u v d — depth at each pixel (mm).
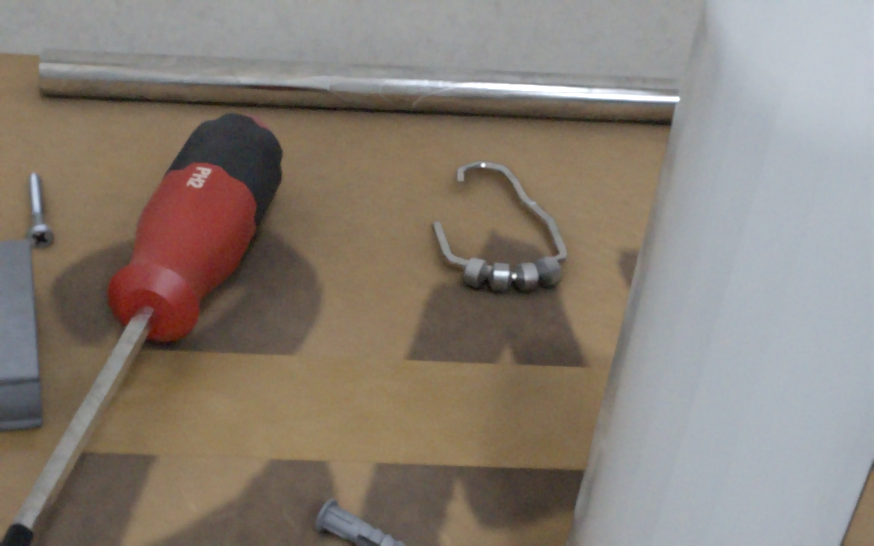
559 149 531
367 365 420
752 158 232
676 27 594
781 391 245
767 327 240
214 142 454
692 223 251
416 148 524
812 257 231
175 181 440
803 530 262
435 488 381
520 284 453
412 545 364
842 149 221
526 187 508
